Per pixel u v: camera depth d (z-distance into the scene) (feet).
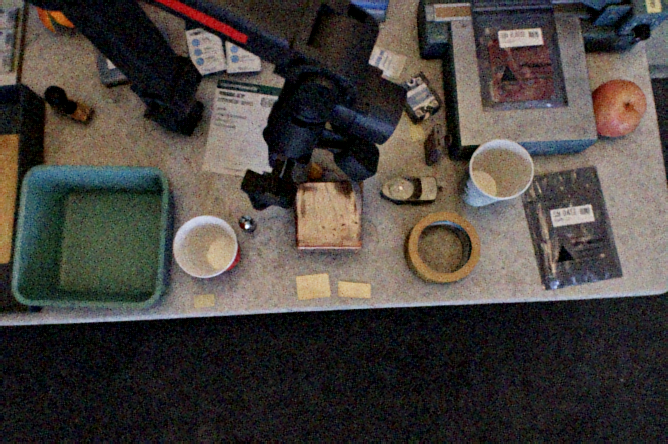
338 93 1.350
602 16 2.264
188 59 2.040
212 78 2.538
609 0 2.183
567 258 2.331
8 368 4.750
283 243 2.413
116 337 4.772
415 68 2.523
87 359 4.748
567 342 4.681
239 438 4.621
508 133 2.259
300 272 2.392
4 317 2.391
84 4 1.390
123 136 2.504
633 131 2.456
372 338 4.721
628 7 2.200
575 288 2.356
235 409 4.658
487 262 2.381
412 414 4.620
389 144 2.472
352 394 4.655
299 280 2.384
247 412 4.652
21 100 2.317
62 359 4.753
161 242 2.143
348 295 2.369
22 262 2.164
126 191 2.428
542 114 2.269
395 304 2.367
